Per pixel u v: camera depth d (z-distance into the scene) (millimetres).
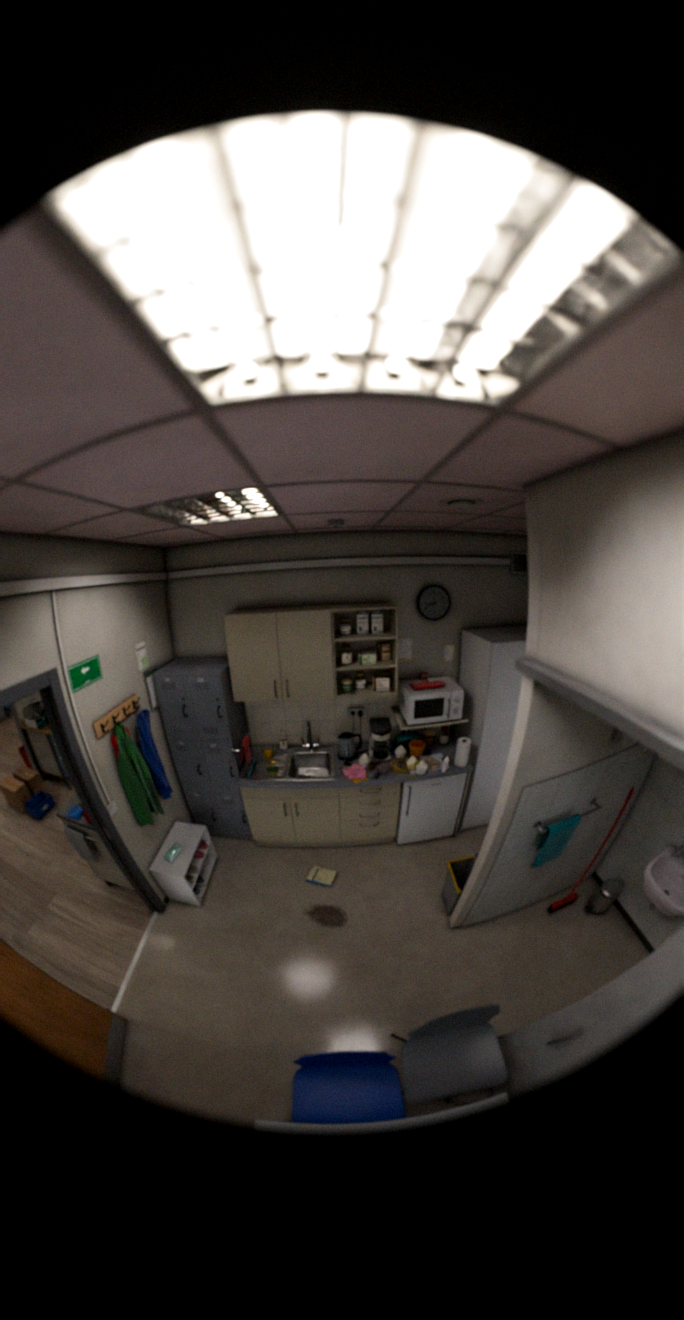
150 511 1203
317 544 2471
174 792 2244
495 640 2110
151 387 348
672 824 793
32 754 2643
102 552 1608
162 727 2261
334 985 1008
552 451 607
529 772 1095
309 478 1005
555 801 1131
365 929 1479
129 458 600
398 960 1170
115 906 1374
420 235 140
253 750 2661
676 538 363
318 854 2309
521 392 376
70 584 1284
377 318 255
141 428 470
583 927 915
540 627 975
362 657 2382
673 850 675
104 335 195
